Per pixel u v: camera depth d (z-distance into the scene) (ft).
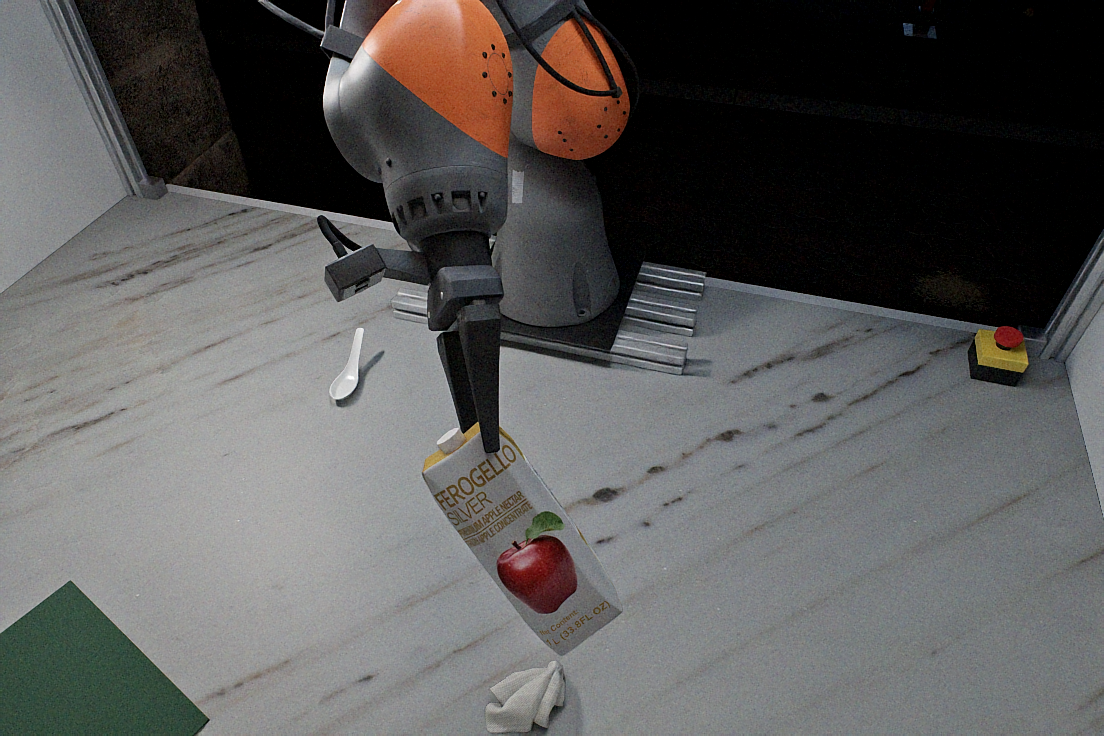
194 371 4.203
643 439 3.824
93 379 4.166
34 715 2.870
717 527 3.450
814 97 12.819
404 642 3.075
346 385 4.089
